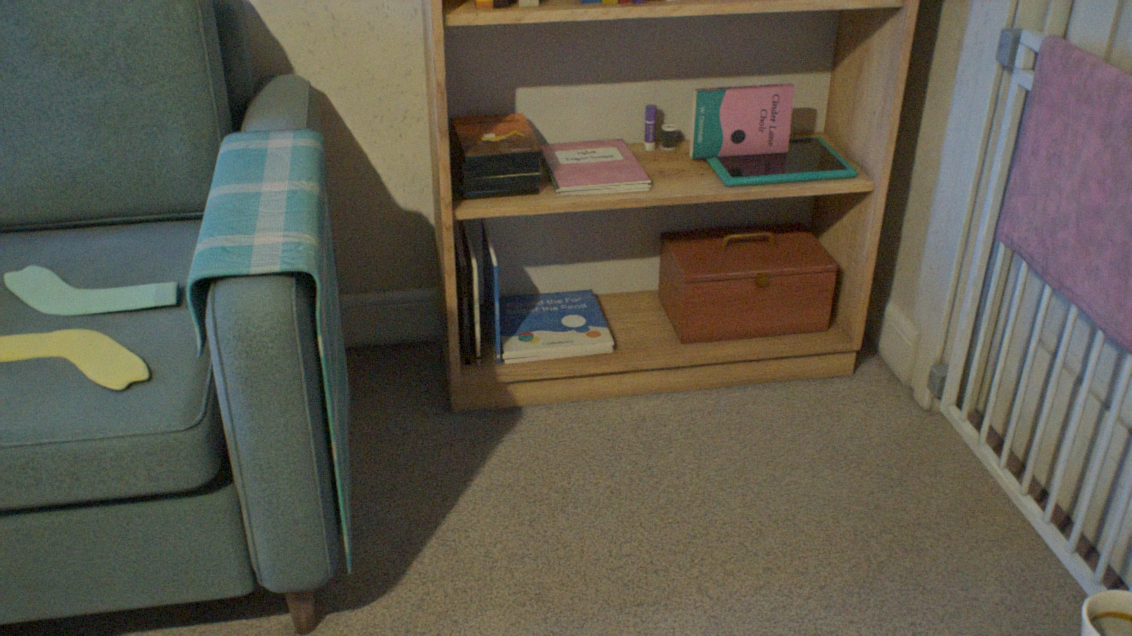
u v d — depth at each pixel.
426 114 2.086
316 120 1.866
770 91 2.009
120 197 1.757
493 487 1.910
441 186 1.844
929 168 2.039
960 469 1.959
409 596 1.687
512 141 1.933
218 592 1.506
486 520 1.837
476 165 1.892
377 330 2.286
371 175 2.129
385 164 2.122
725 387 2.177
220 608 1.664
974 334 2.022
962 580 1.722
